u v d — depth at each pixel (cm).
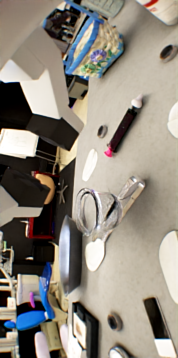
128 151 23.2
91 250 27.5
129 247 19.0
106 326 18.2
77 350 23.2
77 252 30.9
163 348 9.1
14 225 368.9
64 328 115.3
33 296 236.8
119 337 15.0
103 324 19.0
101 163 30.7
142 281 15.3
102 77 42.9
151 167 18.2
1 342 192.0
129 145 23.1
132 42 28.8
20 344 195.1
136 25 27.5
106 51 30.8
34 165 435.9
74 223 33.4
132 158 22.0
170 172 15.4
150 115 19.4
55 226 387.5
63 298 208.5
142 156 20.1
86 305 25.2
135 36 27.7
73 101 532.4
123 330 14.9
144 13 24.5
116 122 27.7
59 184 408.5
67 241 36.9
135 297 15.4
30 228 348.9
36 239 385.6
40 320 193.0
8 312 264.4
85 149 40.1
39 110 5.5
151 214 16.9
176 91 15.3
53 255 353.7
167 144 16.3
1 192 5.6
